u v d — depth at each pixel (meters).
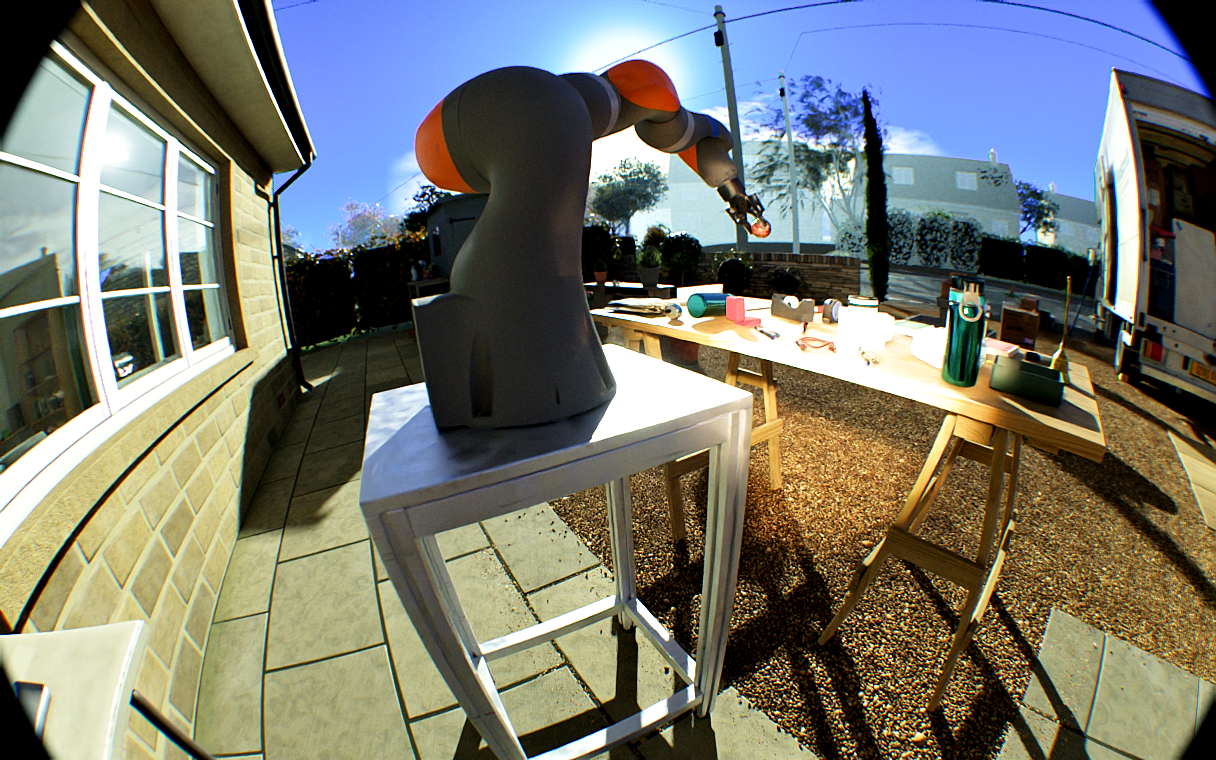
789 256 7.284
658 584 1.244
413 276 5.823
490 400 0.489
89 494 0.414
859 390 2.706
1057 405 0.430
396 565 0.354
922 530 1.269
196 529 1.026
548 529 1.551
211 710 0.569
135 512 0.648
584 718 0.805
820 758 0.611
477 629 1.080
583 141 0.423
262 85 1.359
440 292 6.403
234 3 0.583
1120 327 2.428
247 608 1.007
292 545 1.394
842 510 1.490
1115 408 1.812
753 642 0.982
